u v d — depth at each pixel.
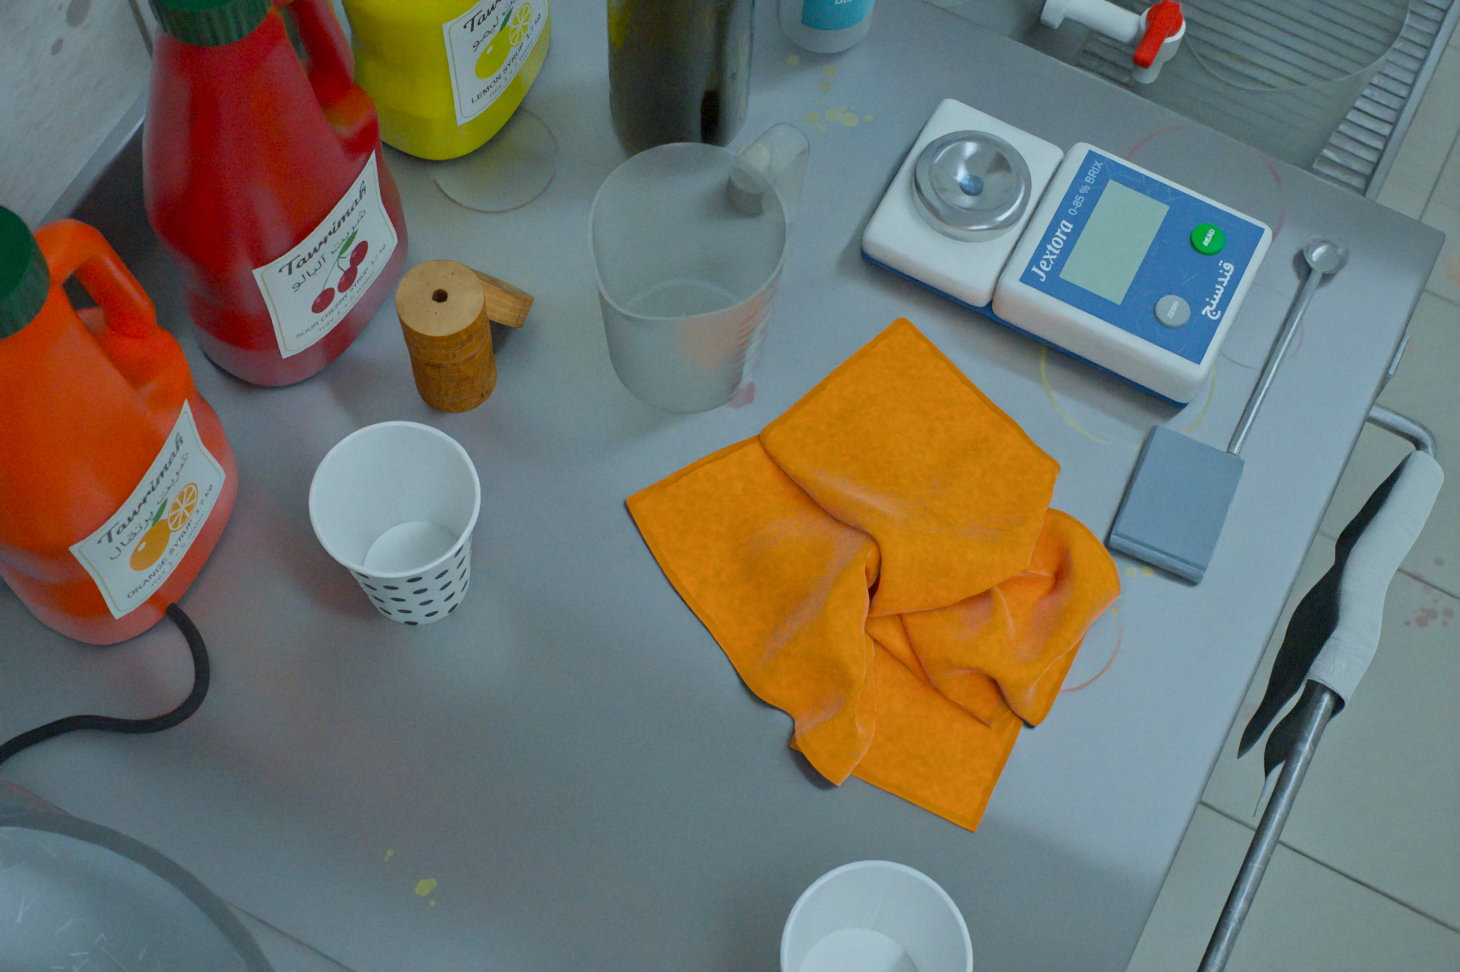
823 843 0.955
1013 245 1.063
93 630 0.954
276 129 0.881
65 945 0.788
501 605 0.996
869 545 0.967
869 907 0.904
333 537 0.935
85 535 0.872
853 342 1.063
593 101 1.116
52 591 0.919
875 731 0.976
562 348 1.054
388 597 0.943
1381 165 1.833
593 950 0.930
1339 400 1.061
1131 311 1.031
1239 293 1.040
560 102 1.115
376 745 0.964
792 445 1.029
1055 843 0.960
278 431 1.028
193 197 0.890
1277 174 1.116
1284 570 1.021
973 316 1.072
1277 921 1.818
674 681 0.984
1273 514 1.033
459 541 0.903
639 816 0.956
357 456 0.935
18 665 0.973
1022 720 0.981
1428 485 1.112
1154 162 1.116
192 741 0.961
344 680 0.977
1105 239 1.047
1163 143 1.121
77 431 0.831
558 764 0.965
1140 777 0.974
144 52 0.997
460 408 1.032
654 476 1.027
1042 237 1.046
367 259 1.008
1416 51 1.890
